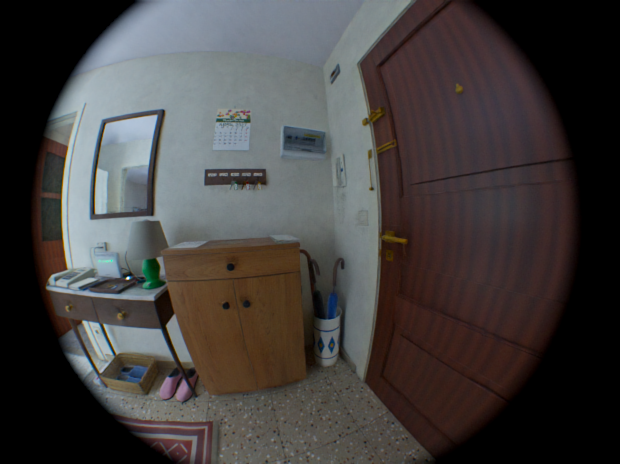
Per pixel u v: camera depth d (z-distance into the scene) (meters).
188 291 0.549
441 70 0.302
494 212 0.255
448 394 0.263
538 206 0.150
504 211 0.230
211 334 0.574
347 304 0.958
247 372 0.623
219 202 0.855
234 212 0.886
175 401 0.448
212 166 0.834
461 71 0.247
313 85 1.045
